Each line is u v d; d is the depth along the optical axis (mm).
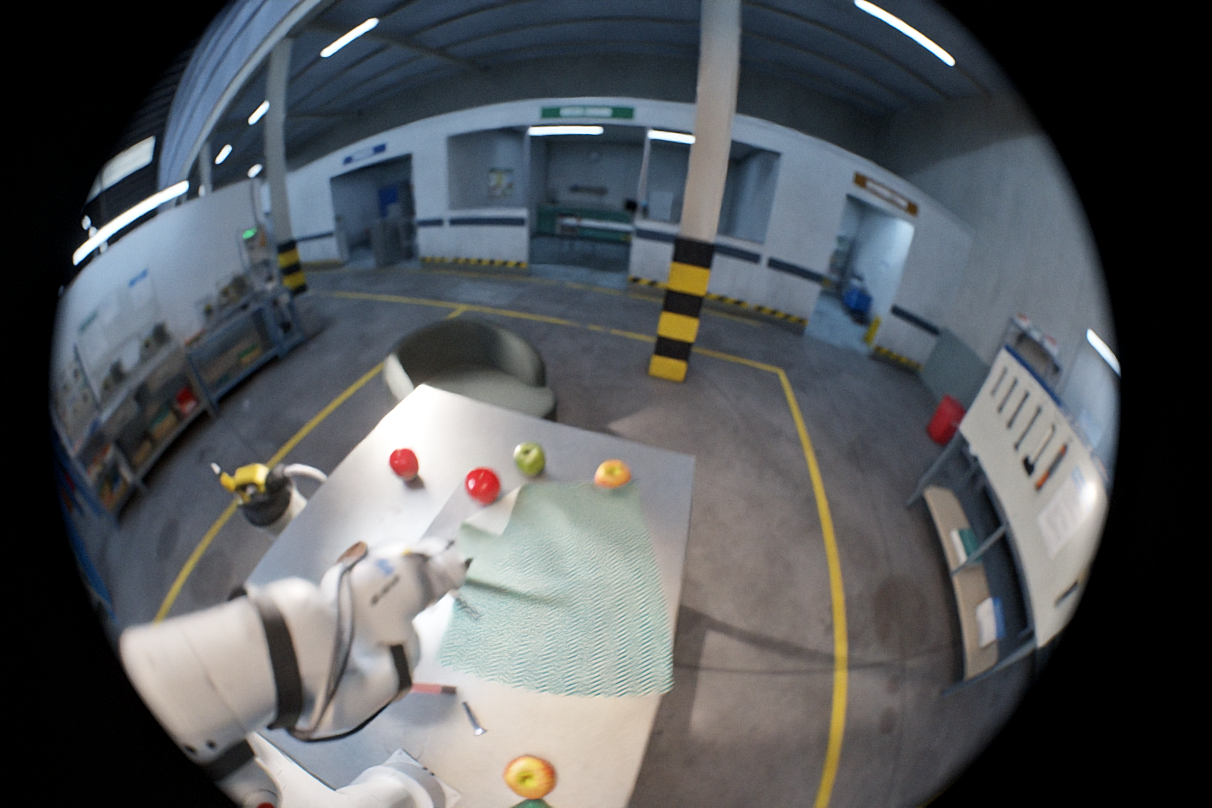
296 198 4836
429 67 4798
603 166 6757
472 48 4219
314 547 507
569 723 336
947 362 2750
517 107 3187
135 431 877
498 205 5754
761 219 3727
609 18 3077
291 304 2544
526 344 1715
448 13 2494
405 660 189
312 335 3084
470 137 4133
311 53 1988
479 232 4541
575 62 5061
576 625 482
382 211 8517
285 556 465
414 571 252
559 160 6910
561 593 516
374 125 6890
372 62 3556
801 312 3816
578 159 6787
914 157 2691
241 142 4051
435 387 1701
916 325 3099
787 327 4014
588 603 516
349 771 161
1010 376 686
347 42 2260
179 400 1443
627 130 4702
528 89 5760
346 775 150
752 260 3666
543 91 5744
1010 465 617
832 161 2469
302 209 5004
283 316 2773
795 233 3242
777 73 3793
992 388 851
